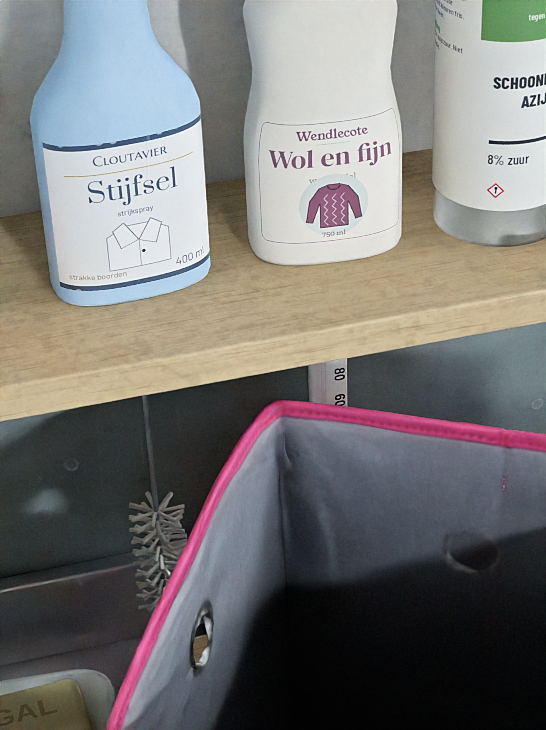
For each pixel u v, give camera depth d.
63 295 0.921
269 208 0.929
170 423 1.129
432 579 1.000
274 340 0.891
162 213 0.898
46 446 1.112
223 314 0.911
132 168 0.877
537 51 0.889
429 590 1.005
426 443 0.953
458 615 1.013
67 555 1.168
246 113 0.925
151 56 0.859
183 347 0.886
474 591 1.000
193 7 0.969
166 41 0.976
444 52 0.912
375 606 1.026
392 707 1.070
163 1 0.962
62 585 1.161
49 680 1.151
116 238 0.897
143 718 0.805
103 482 1.141
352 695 1.074
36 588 1.156
